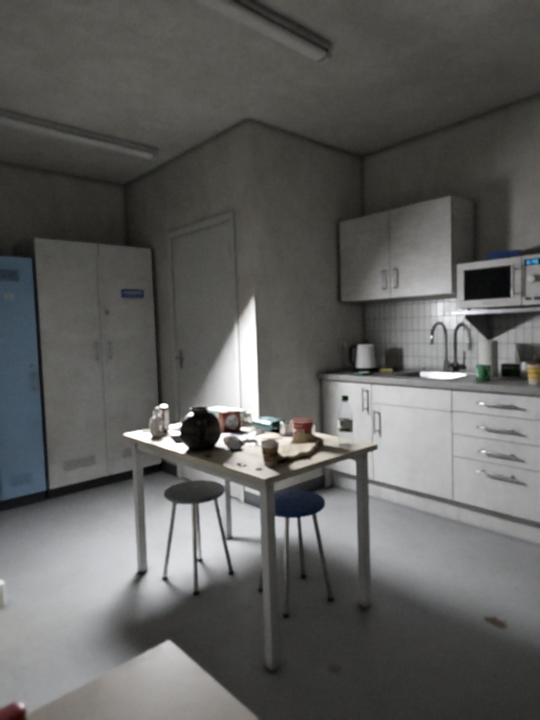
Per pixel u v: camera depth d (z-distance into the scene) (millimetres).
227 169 3365
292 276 3475
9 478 3461
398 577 2376
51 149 3595
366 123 3313
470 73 2701
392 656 1816
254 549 2726
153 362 4193
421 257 3268
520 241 3110
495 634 1926
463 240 3212
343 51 2439
